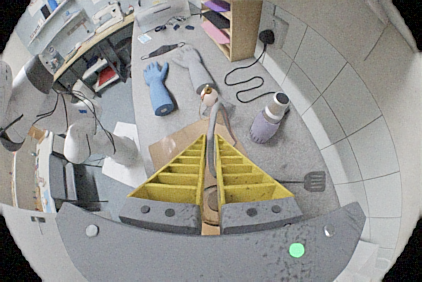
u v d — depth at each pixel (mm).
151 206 53
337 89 264
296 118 479
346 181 303
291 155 433
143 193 66
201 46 661
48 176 635
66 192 854
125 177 642
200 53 638
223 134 473
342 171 320
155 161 457
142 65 651
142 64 655
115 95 1794
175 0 648
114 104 1731
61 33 764
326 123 354
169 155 461
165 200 71
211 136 133
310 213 353
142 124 518
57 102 201
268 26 361
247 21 409
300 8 227
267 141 458
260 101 514
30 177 543
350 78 206
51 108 187
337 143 325
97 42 1065
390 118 116
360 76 174
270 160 434
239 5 336
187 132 485
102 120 1656
